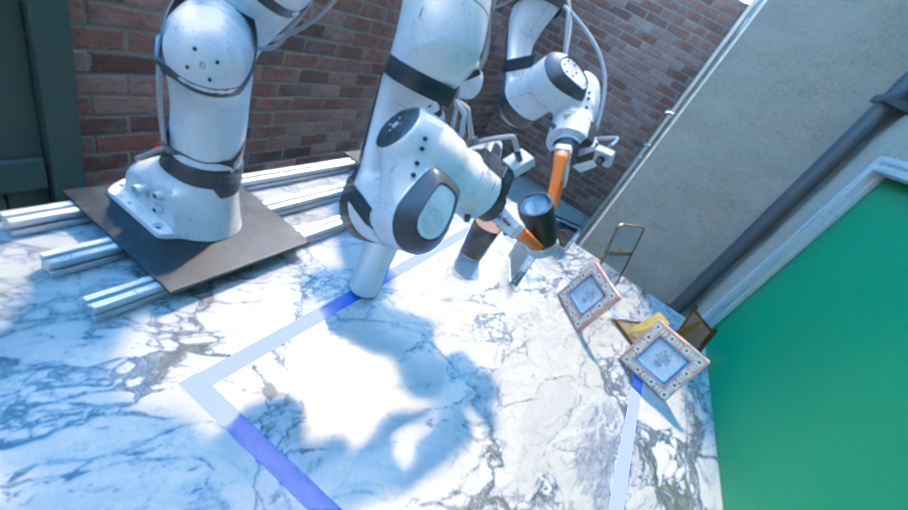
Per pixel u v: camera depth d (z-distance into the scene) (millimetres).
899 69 1478
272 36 639
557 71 771
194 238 726
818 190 1587
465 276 1089
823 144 1643
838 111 1589
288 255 858
